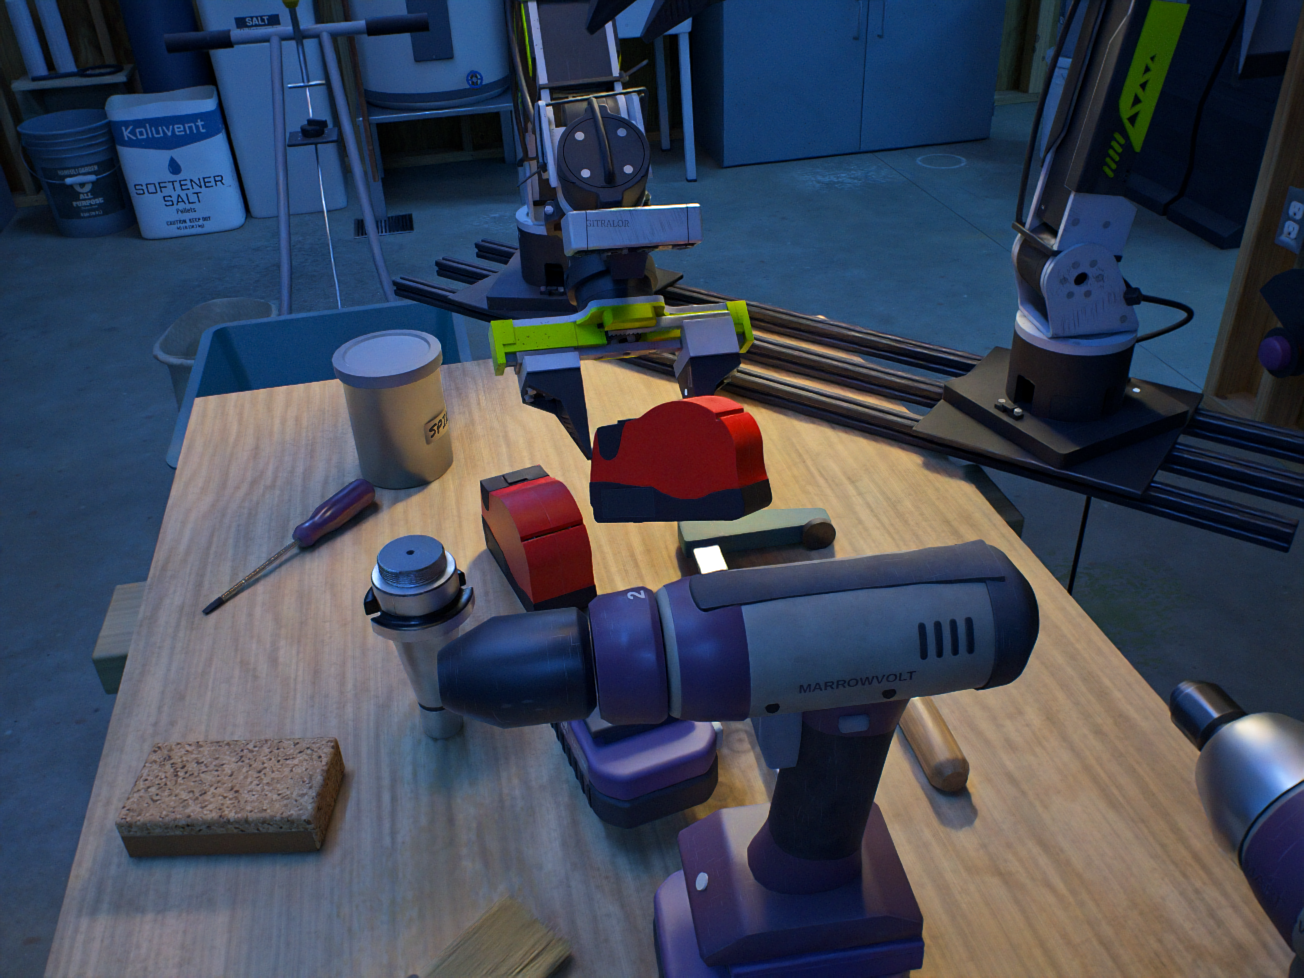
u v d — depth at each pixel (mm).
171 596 830
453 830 634
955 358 1058
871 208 3778
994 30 4156
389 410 901
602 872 606
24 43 3792
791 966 491
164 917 593
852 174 4096
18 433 2689
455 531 886
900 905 492
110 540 2286
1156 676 1824
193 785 631
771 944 484
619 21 3735
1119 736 673
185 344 2343
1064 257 840
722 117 4127
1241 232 3319
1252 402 2486
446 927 581
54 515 2375
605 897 592
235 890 606
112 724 718
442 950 556
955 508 884
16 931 1505
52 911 1529
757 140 4181
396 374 882
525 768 672
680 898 543
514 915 571
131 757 693
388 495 935
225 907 597
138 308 3313
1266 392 2348
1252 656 1854
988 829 619
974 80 4241
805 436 988
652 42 4447
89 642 2013
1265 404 2357
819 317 1148
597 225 720
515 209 3925
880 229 3606
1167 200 3579
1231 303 2411
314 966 565
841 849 486
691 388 784
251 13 3601
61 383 2910
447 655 419
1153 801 631
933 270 3301
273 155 3848
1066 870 594
